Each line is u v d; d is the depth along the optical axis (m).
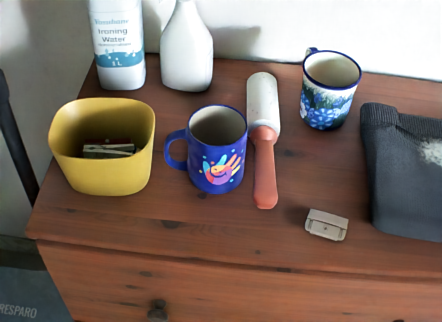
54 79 1.062
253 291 0.732
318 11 0.877
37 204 0.732
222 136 0.773
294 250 0.694
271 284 0.711
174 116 0.854
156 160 0.792
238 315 0.800
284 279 0.697
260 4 0.880
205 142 0.779
